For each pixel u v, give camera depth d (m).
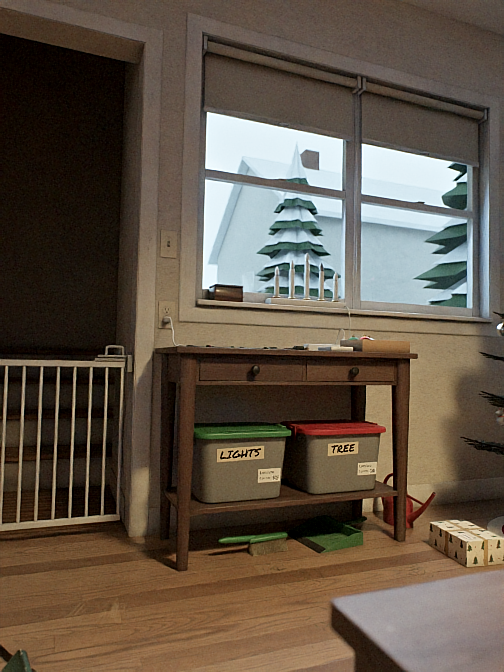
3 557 1.761
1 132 3.517
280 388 2.254
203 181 2.231
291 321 2.277
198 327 2.127
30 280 3.550
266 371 1.819
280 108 2.359
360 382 1.964
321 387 2.329
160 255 2.074
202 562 1.753
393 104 2.601
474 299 2.774
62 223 3.641
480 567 1.760
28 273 3.547
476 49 2.752
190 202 2.126
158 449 2.047
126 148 2.623
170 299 2.087
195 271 2.126
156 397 2.052
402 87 2.575
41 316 3.567
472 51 2.741
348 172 2.507
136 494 2.003
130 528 1.996
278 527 2.139
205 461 1.770
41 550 1.832
